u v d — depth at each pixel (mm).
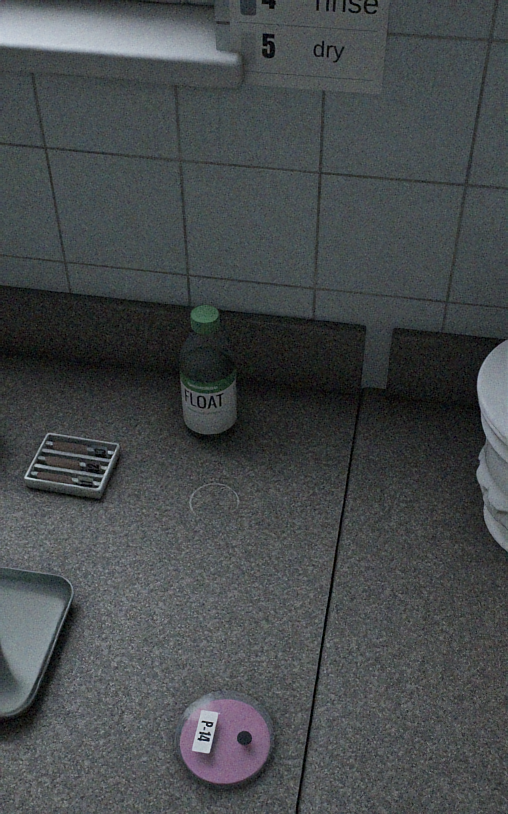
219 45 989
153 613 1020
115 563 1066
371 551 1075
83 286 1233
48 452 1168
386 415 1224
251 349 1229
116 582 1048
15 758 911
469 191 1049
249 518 1109
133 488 1142
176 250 1169
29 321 1265
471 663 977
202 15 1051
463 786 889
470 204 1059
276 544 1083
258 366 1246
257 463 1169
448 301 1150
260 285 1182
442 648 989
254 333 1211
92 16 1051
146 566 1063
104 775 898
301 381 1251
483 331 1169
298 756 909
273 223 1119
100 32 1023
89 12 1058
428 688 957
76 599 1034
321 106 1014
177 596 1035
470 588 1040
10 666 975
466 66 959
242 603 1028
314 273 1157
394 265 1129
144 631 1005
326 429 1208
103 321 1242
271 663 978
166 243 1165
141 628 1008
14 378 1278
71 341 1276
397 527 1098
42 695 955
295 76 994
